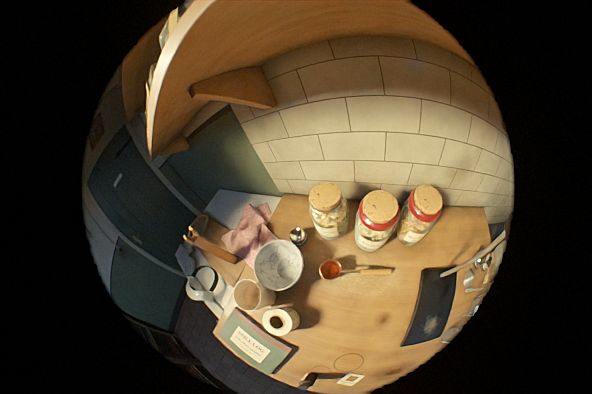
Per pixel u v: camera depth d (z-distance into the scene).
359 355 0.095
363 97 0.185
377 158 0.267
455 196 0.202
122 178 0.488
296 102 0.242
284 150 0.360
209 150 0.519
